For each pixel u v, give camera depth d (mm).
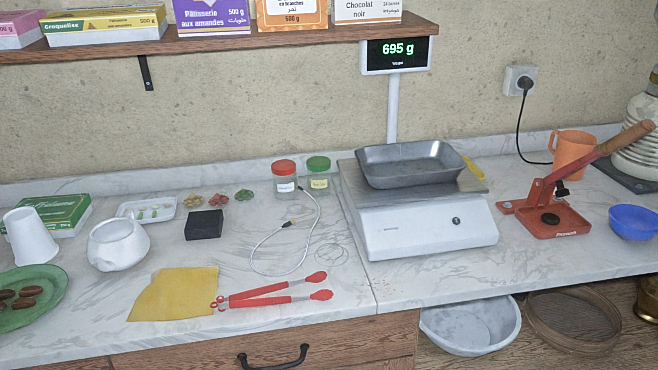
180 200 1200
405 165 1113
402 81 1232
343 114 1250
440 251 959
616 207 1030
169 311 835
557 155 1227
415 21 990
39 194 1191
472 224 971
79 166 1194
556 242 996
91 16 853
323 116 1243
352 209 1058
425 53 1071
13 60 842
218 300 828
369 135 1297
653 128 754
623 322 1366
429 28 947
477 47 1220
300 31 928
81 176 1190
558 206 1099
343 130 1275
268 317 826
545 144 1392
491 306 1375
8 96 1078
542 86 1314
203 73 1130
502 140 1358
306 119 1239
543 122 1377
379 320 904
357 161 1145
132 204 1170
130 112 1147
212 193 1228
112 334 801
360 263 953
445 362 1259
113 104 1130
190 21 900
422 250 948
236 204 1174
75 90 1097
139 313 843
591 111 1387
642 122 758
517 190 1196
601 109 1390
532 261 942
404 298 859
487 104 1312
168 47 877
